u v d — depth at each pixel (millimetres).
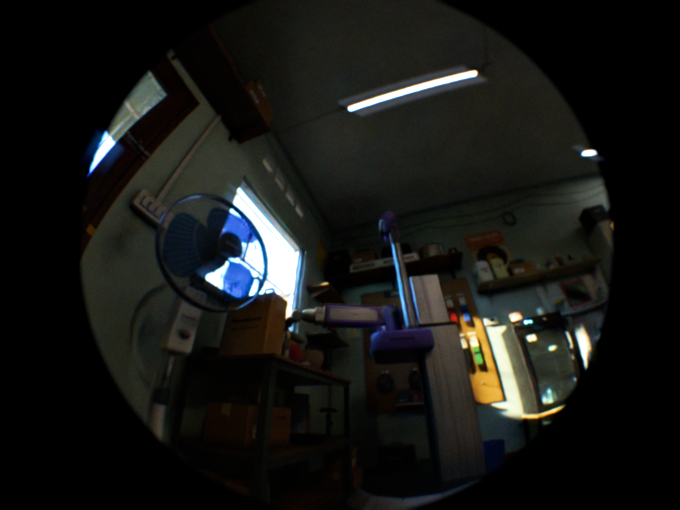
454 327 1076
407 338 998
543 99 1901
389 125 2213
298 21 1507
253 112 1483
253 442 768
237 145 1625
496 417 1672
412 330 1019
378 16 1490
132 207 834
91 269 641
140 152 895
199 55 1162
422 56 1719
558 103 1898
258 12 1419
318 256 2725
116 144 779
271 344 916
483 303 2233
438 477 780
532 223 2516
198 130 1266
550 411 1255
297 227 2339
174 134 1093
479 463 738
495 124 2168
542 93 1854
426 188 2847
